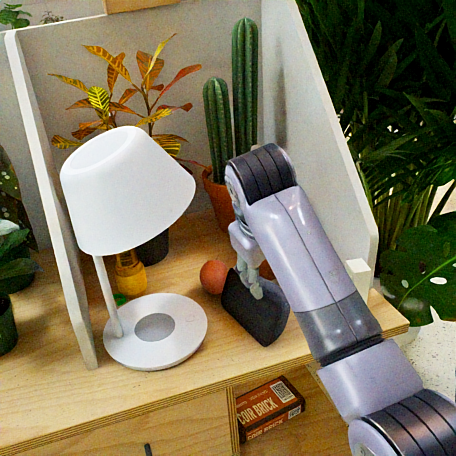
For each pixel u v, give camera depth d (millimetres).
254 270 636
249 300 785
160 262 1009
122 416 700
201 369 739
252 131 966
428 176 931
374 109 1161
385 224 1383
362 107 1135
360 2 901
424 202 1272
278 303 729
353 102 1094
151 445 758
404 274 934
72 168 613
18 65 775
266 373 737
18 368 793
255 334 775
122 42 926
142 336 796
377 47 961
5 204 859
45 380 762
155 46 947
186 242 1064
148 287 939
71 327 865
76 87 885
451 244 883
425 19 983
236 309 817
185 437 771
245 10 957
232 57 892
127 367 763
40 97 939
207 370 736
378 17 955
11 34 814
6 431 687
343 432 1095
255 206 489
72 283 712
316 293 442
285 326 796
